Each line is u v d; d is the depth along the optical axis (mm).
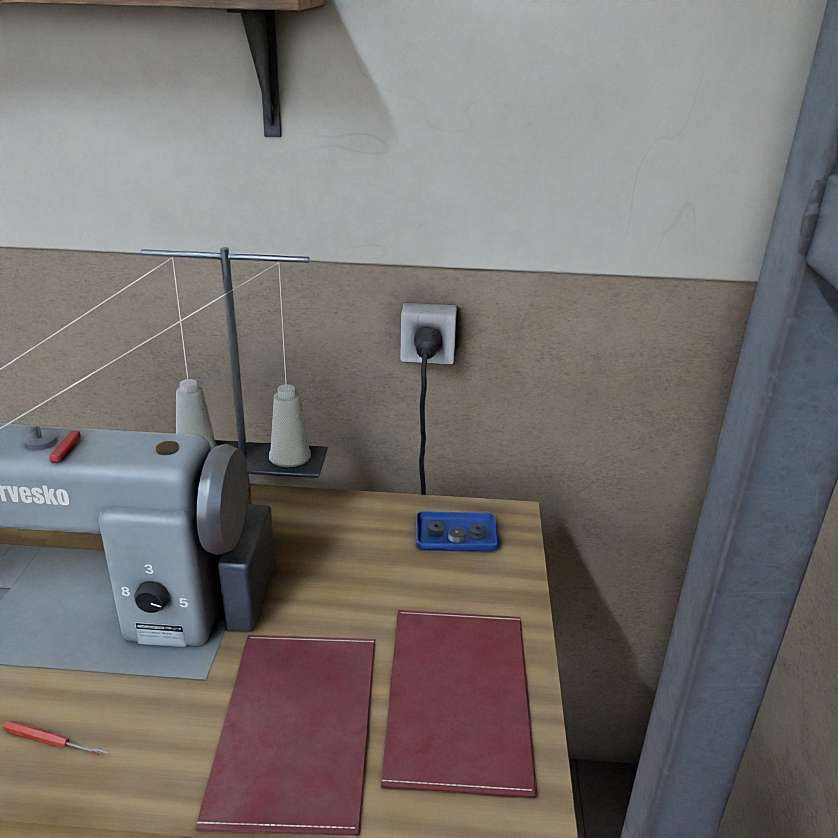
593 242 1189
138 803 802
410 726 886
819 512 306
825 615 927
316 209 1195
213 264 1249
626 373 1288
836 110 242
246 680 938
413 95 1108
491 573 1121
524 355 1286
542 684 948
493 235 1195
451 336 1229
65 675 943
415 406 1346
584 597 1519
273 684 934
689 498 1394
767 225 1158
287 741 865
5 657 963
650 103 1090
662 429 1332
